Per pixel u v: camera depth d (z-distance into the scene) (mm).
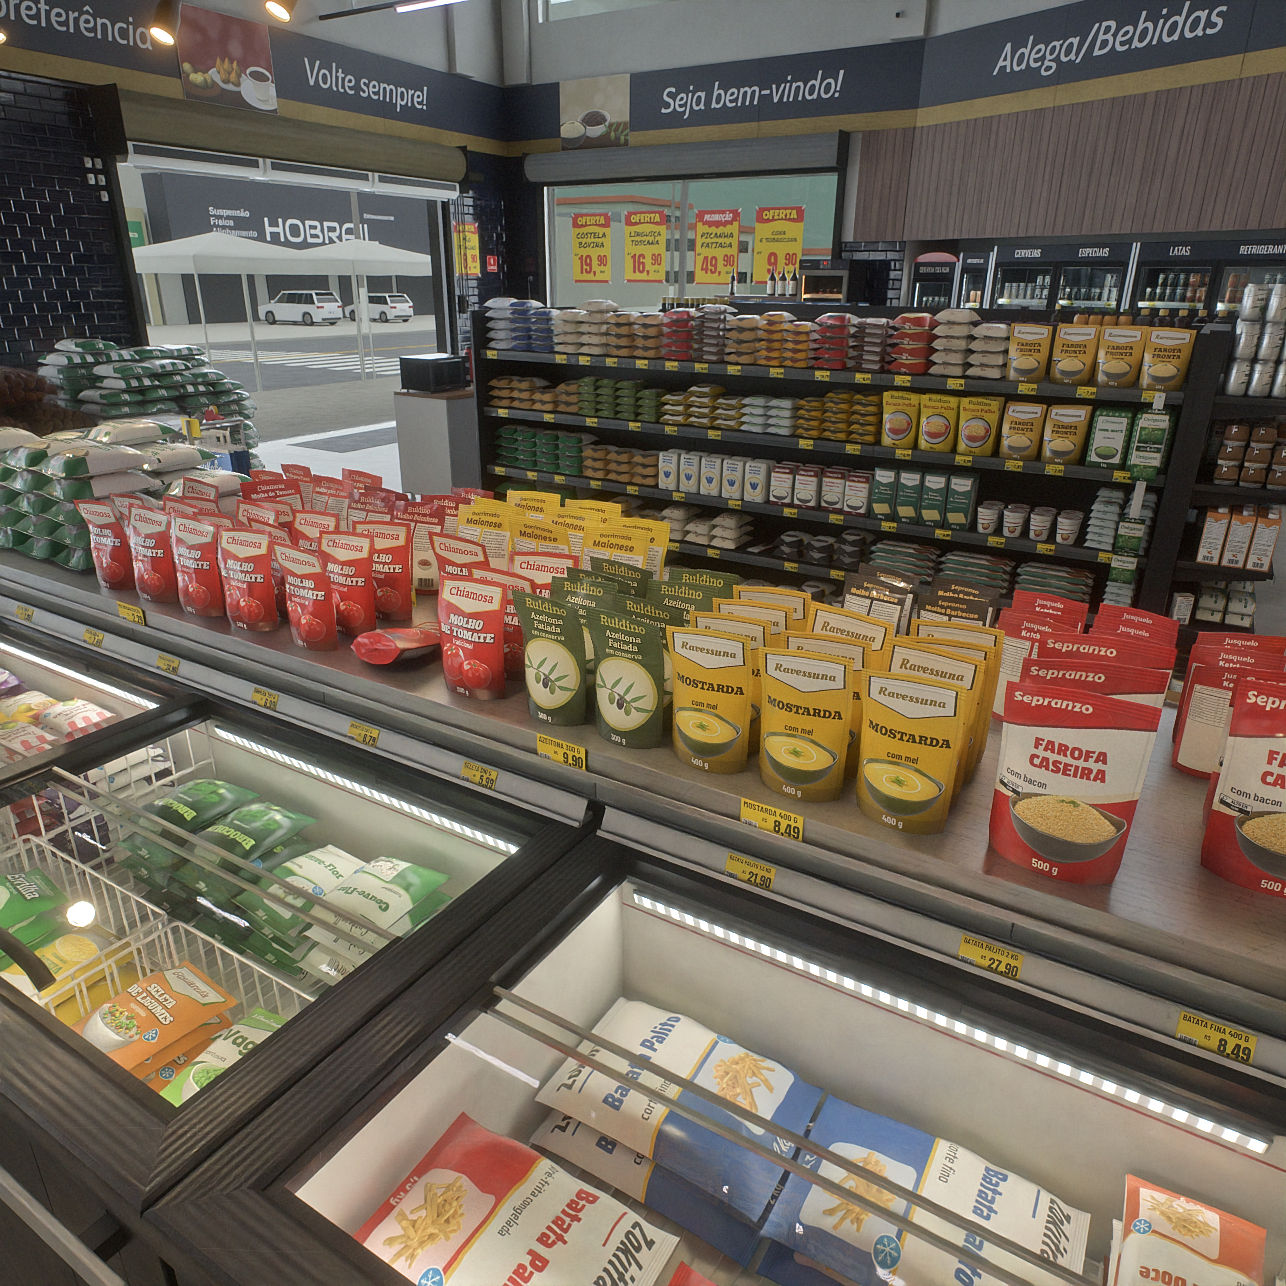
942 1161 1304
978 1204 1248
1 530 2223
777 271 11039
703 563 5023
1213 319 5307
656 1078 1435
